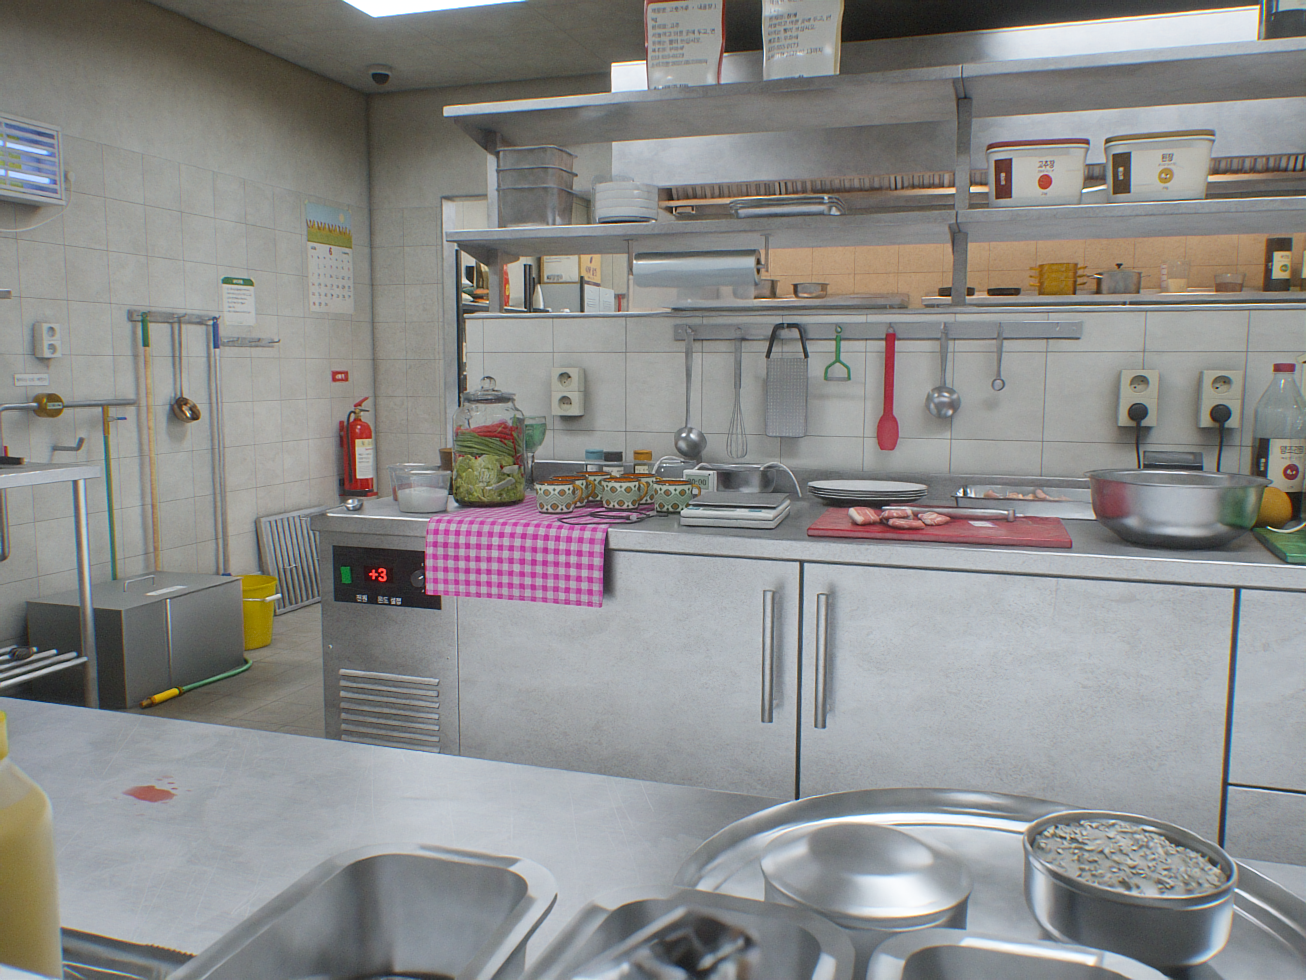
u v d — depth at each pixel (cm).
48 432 392.5
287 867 67.6
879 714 192.5
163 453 446.0
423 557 219.1
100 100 408.7
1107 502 186.9
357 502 229.8
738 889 64.3
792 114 261.0
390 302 582.4
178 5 433.2
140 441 434.0
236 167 480.5
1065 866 57.3
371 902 47.0
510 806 77.1
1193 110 378.0
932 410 245.9
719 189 508.4
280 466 517.6
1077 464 241.5
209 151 464.3
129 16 420.2
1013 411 244.5
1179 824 178.7
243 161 484.7
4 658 343.5
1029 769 185.4
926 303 470.0
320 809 76.4
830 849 55.0
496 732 217.6
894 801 74.3
